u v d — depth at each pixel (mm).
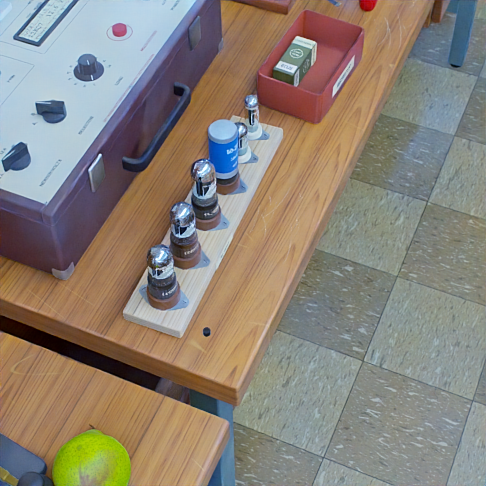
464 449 1844
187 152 1247
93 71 1174
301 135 1264
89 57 1173
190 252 1093
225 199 1175
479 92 2463
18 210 1044
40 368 1083
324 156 1240
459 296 2067
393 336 2006
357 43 1303
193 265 1107
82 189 1076
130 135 1155
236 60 1358
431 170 2296
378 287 2084
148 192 1205
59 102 1124
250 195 1182
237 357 1053
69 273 1108
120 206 1191
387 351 1983
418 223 2195
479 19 2645
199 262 1113
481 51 2562
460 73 2509
